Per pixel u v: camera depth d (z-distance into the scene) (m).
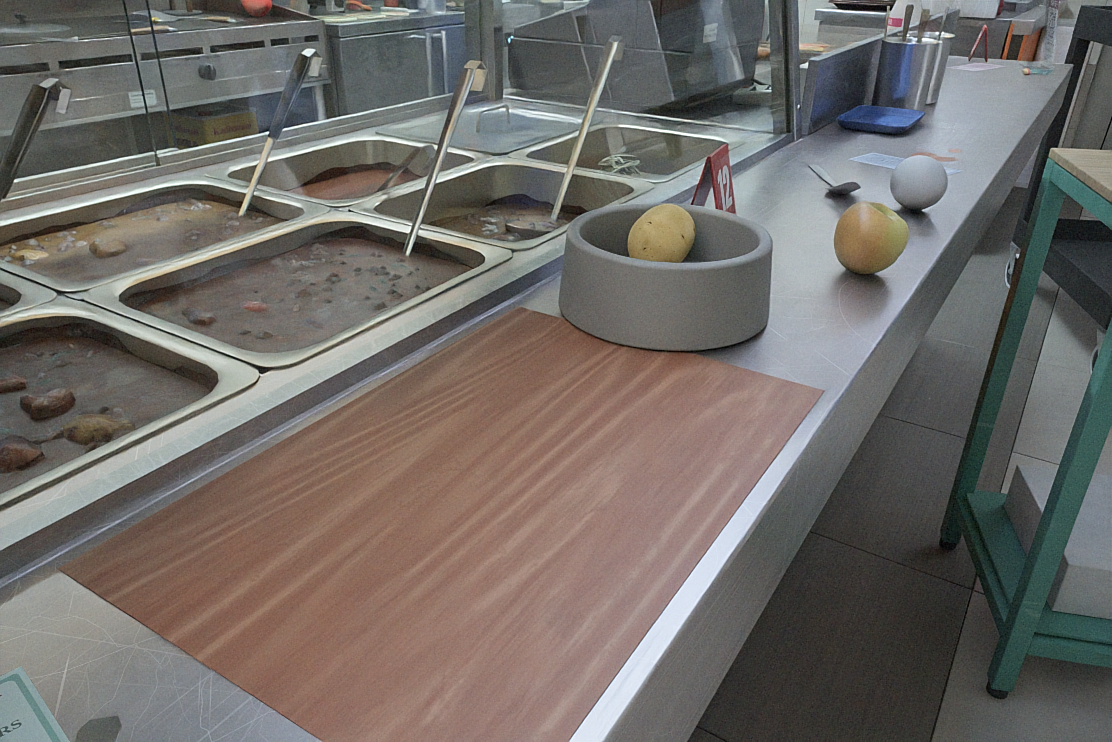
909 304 0.782
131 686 0.371
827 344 0.691
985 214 1.207
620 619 0.410
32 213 0.955
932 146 1.348
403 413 0.580
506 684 0.373
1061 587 1.385
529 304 0.756
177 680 0.374
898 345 0.793
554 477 0.515
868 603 1.630
